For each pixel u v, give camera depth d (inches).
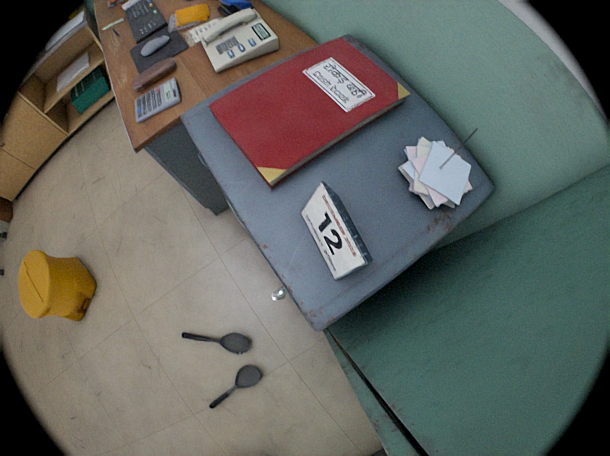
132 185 57.07
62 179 58.09
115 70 28.93
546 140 12.52
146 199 56.31
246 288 52.54
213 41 27.75
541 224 12.07
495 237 17.92
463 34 13.10
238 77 27.56
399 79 21.04
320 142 18.25
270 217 18.53
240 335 50.01
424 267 29.40
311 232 18.11
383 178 19.08
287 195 18.82
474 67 14.38
